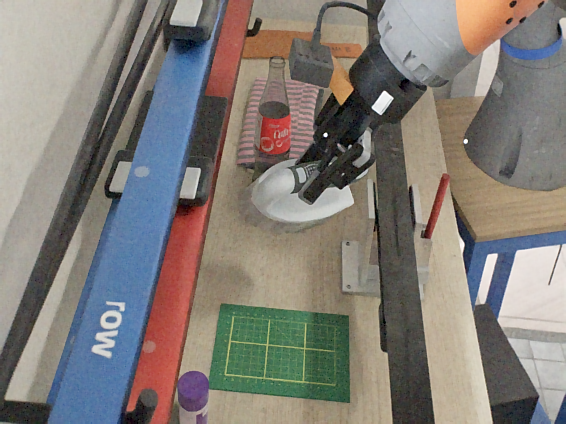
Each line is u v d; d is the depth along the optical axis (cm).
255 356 95.7
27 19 60.6
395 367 79.6
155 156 58.8
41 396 71.0
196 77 67.0
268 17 173.3
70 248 77.0
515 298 242.1
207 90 99.3
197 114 65.6
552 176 146.3
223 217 115.9
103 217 89.5
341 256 110.7
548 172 145.8
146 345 67.7
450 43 71.6
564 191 147.5
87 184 57.4
